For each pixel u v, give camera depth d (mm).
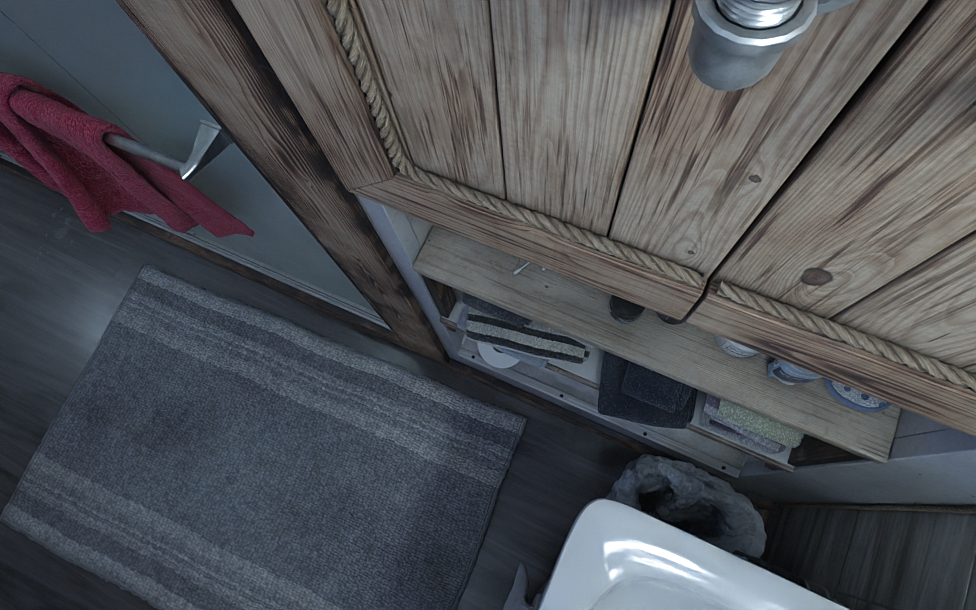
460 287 885
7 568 1618
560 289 866
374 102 417
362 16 351
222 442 1650
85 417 1708
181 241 1784
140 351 1759
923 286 349
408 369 1650
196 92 600
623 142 350
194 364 1730
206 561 1559
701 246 419
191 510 1603
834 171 296
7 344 1825
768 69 168
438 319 1196
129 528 1605
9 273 1902
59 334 1817
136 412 1703
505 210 483
